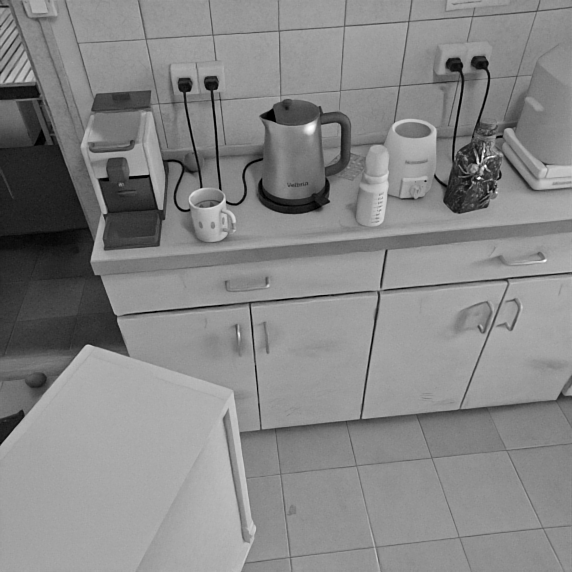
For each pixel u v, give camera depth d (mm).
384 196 1141
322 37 1251
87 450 959
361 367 1532
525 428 1807
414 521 1595
